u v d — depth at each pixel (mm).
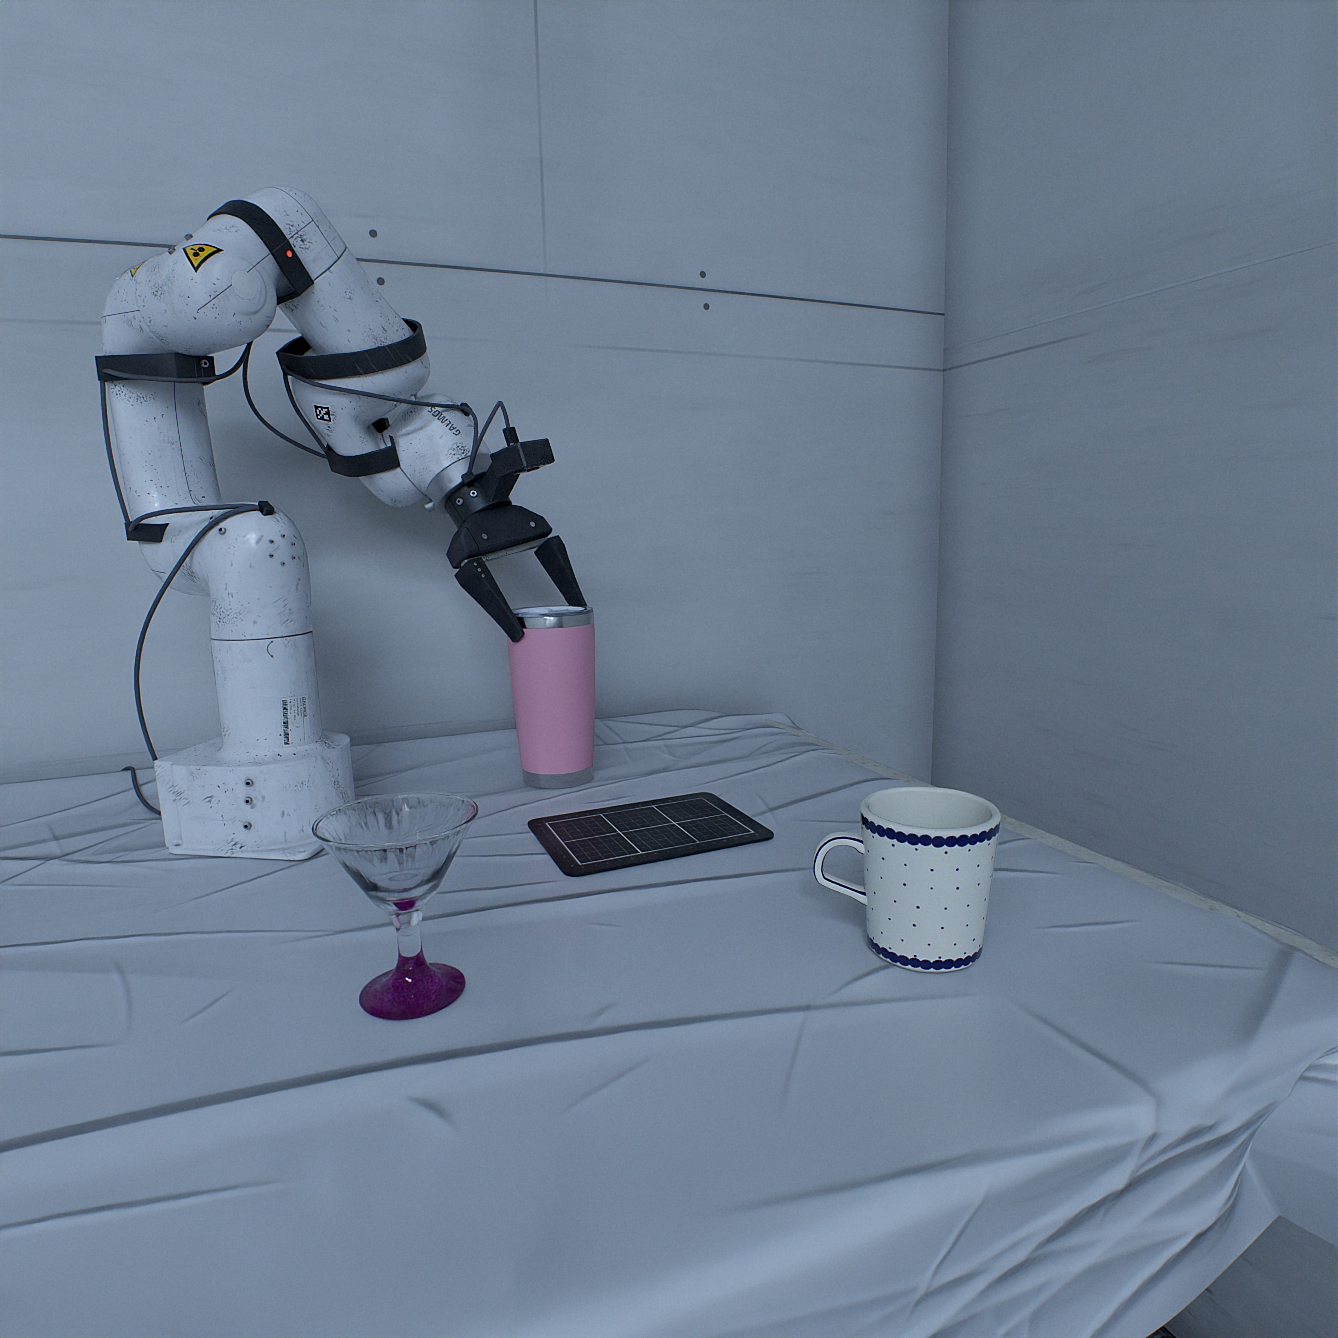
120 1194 316
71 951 511
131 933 535
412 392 771
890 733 1288
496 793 814
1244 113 786
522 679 804
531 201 962
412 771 892
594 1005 447
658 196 1019
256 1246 291
